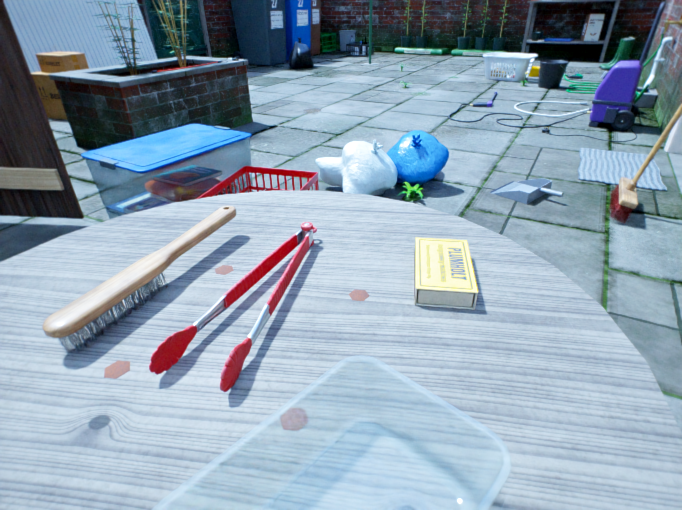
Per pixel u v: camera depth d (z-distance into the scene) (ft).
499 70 17.444
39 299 1.541
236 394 1.156
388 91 15.659
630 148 9.377
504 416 1.086
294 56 20.549
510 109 12.804
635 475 0.953
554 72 15.157
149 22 18.435
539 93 14.818
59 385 1.194
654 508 0.893
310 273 1.664
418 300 1.475
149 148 5.809
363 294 1.538
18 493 0.937
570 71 18.916
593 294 4.831
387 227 1.992
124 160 5.378
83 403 1.140
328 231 1.965
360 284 1.595
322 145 9.946
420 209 2.158
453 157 9.043
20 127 5.760
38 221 6.614
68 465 0.989
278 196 2.324
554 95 14.477
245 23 21.215
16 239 6.120
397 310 1.459
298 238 1.815
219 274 1.666
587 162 8.572
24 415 1.111
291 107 13.469
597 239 5.915
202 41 21.075
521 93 14.879
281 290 1.476
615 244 5.791
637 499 0.908
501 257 1.749
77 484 0.950
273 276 1.649
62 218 6.697
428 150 7.223
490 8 23.899
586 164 8.467
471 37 24.972
